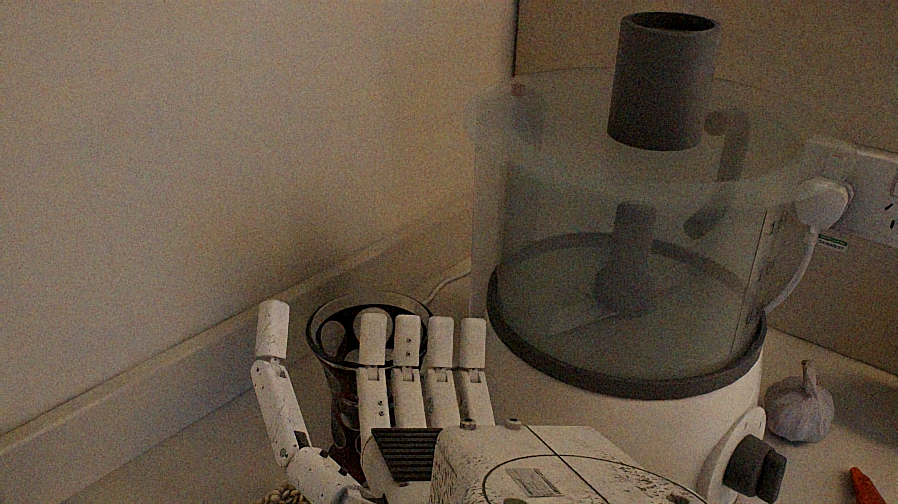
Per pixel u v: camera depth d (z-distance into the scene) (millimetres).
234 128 589
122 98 510
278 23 588
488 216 556
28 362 520
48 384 538
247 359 653
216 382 634
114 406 561
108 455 572
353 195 722
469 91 810
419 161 783
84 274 531
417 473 331
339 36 641
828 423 602
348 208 722
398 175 764
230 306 647
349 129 688
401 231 785
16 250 488
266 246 656
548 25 806
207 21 540
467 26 771
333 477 318
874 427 641
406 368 428
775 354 728
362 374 417
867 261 684
